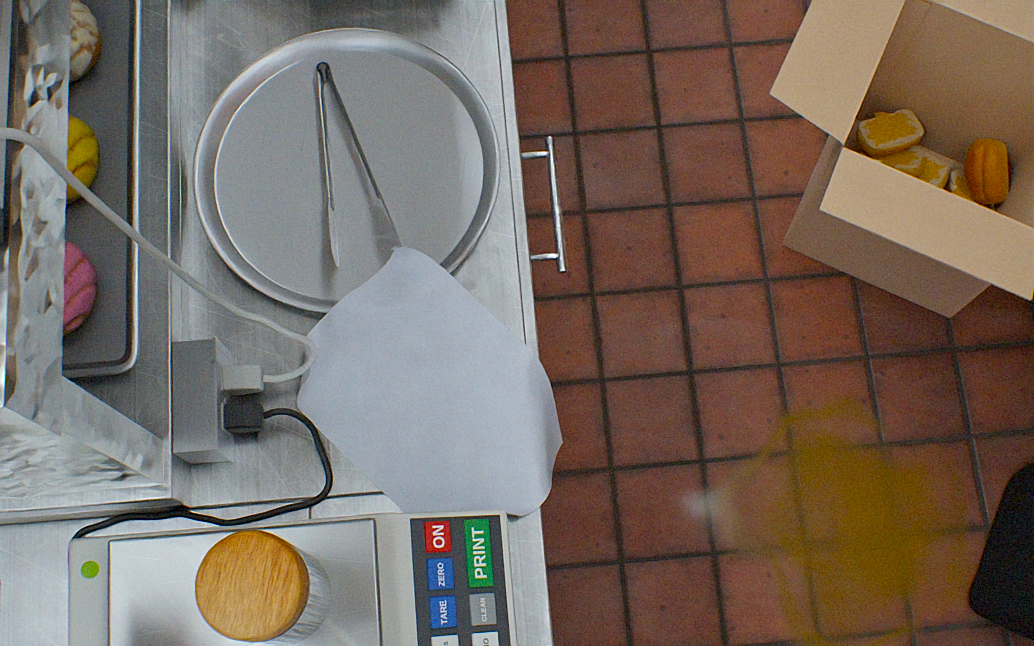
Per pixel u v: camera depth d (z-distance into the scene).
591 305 2.234
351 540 1.073
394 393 1.264
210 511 1.228
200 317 1.287
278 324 1.189
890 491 2.135
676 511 2.125
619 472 2.144
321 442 1.235
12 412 0.795
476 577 1.125
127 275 1.225
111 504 1.163
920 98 2.176
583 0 2.413
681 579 2.091
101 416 0.992
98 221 1.242
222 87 1.364
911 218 1.768
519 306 1.292
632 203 2.290
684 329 2.221
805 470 2.146
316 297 1.292
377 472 1.240
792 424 2.169
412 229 1.315
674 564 2.098
